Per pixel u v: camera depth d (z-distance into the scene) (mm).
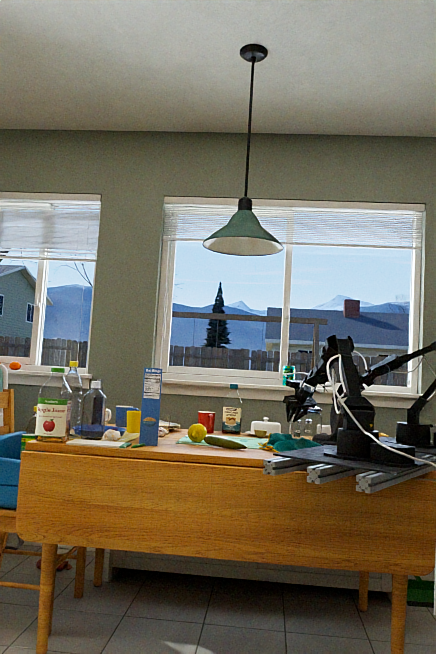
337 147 3126
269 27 2202
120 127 3203
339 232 3107
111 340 3139
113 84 2719
